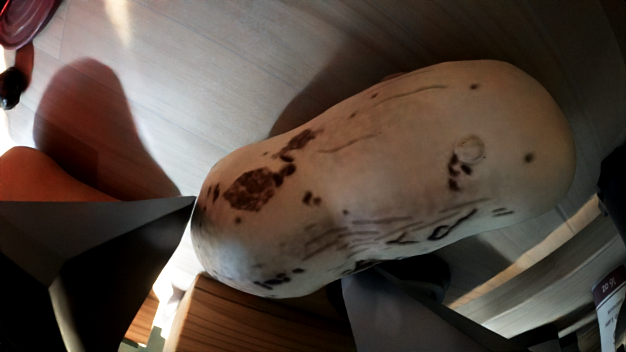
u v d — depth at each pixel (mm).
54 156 130
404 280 164
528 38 82
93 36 87
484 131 54
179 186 141
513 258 177
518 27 80
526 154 50
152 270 70
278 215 76
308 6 84
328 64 98
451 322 66
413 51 92
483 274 191
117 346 56
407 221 67
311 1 83
